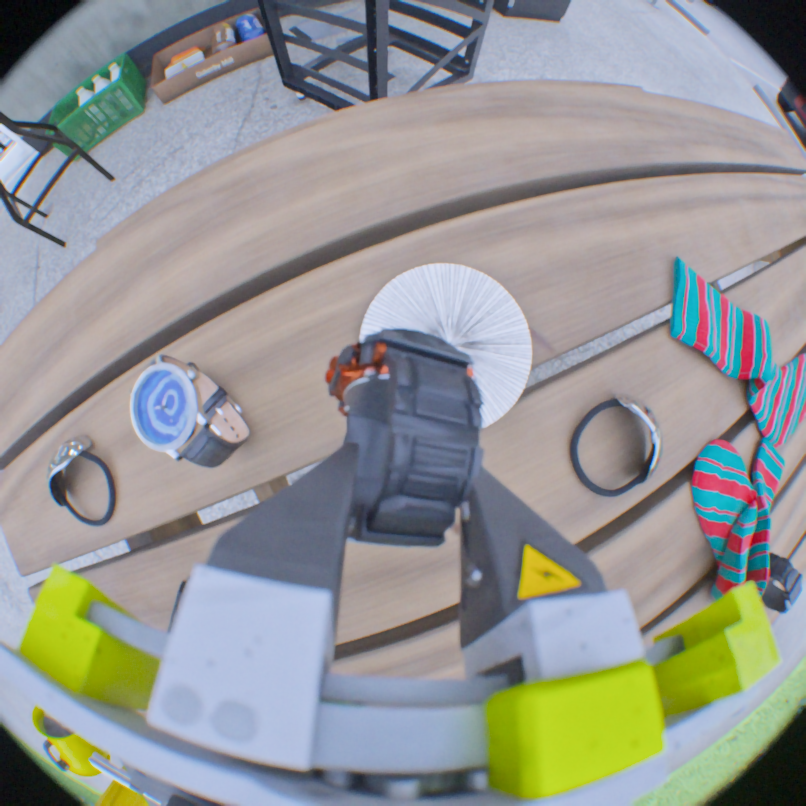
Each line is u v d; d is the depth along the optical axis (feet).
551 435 0.632
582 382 0.636
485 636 0.203
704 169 0.724
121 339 0.611
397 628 0.677
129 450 0.608
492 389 0.618
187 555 0.608
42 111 2.117
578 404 0.635
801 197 0.703
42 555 0.589
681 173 0.744
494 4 3.110
